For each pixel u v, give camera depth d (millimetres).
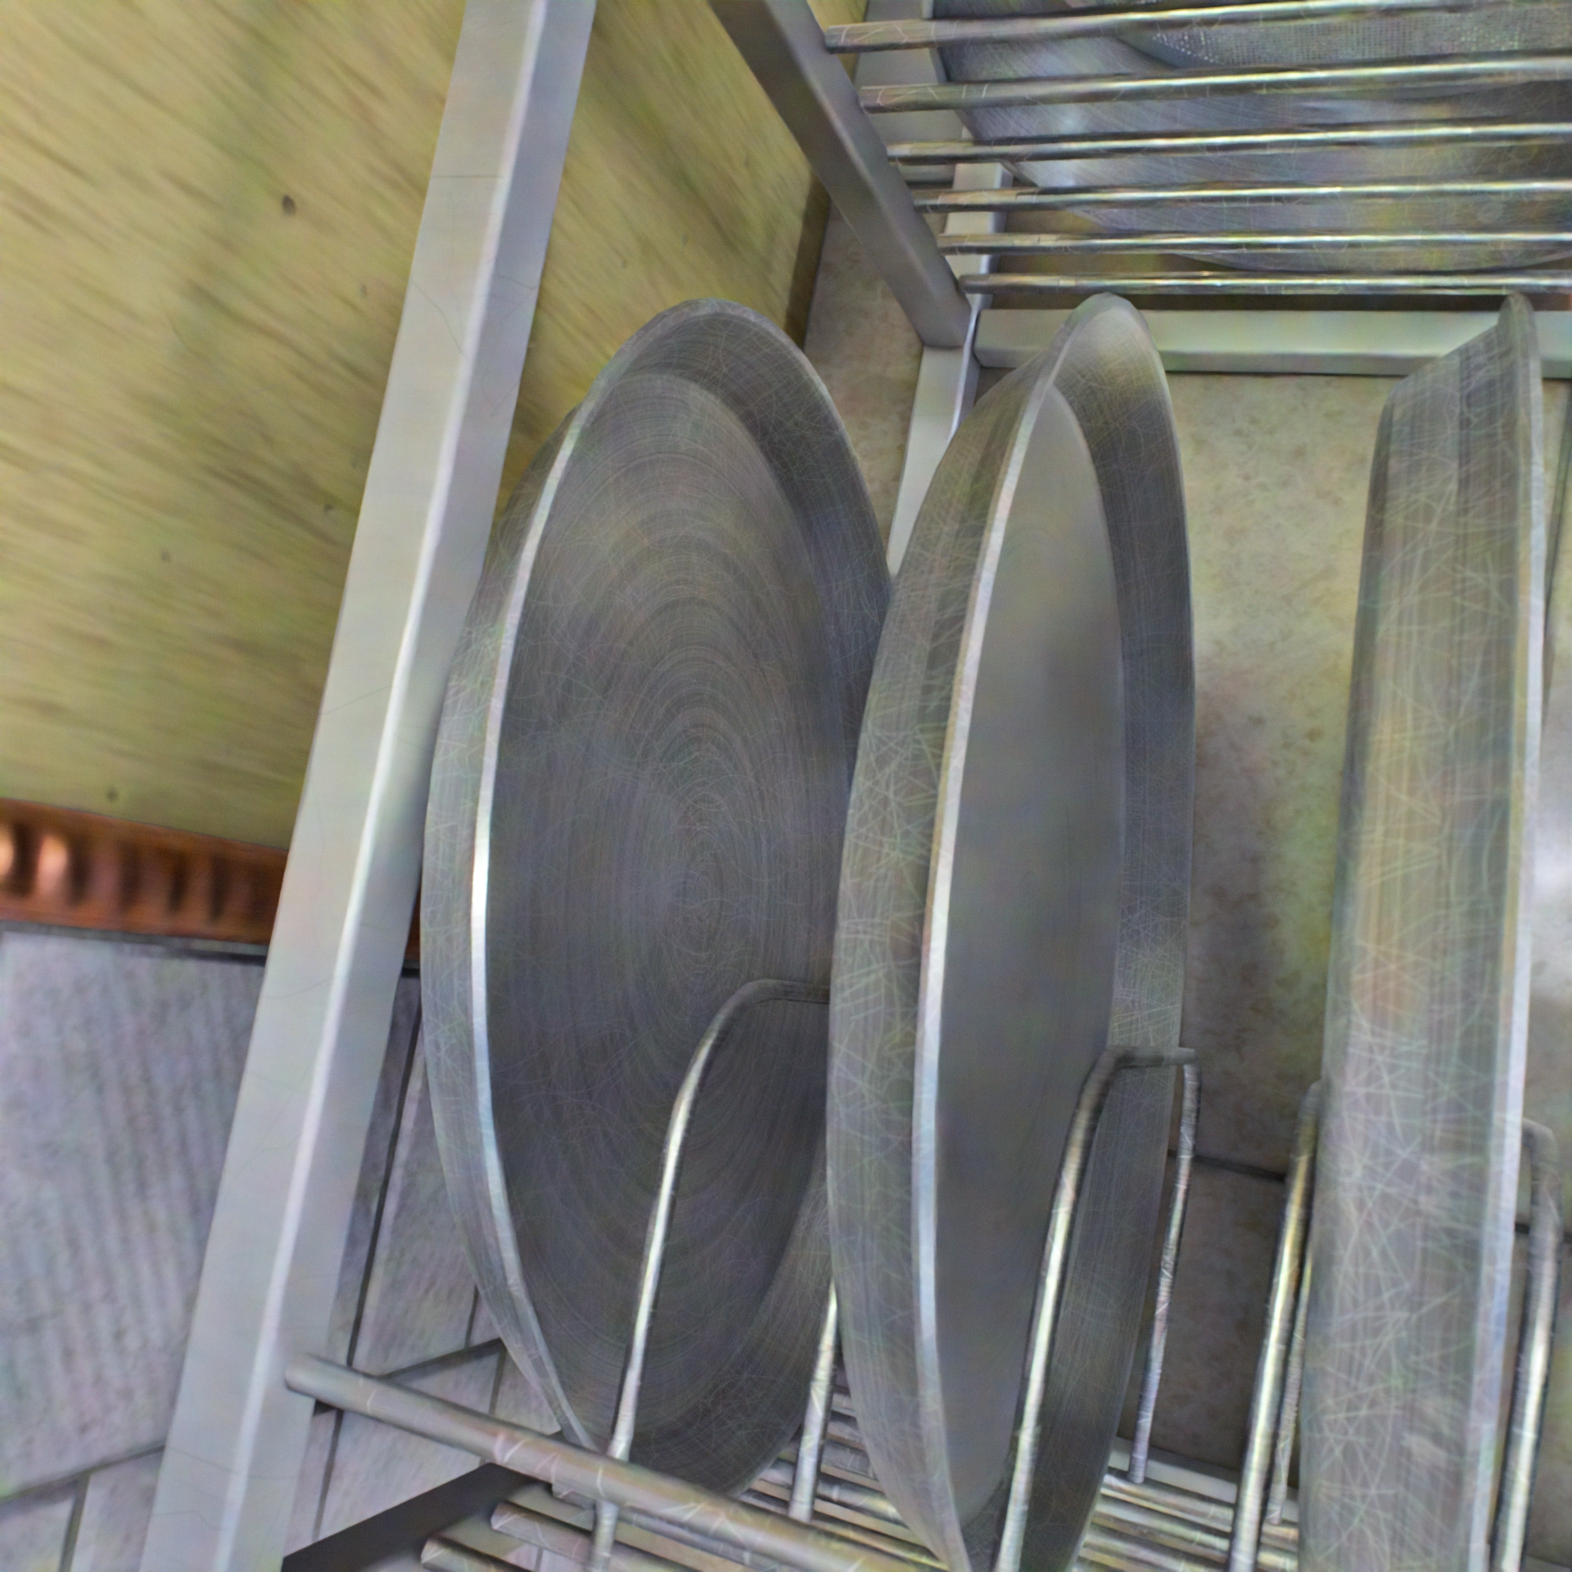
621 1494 208
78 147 244
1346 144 346
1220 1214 425
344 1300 338
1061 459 324
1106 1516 367
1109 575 384
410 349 244
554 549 277
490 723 222
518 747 265
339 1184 237
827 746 437
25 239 237
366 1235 342
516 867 265
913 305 449
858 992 207
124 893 258
